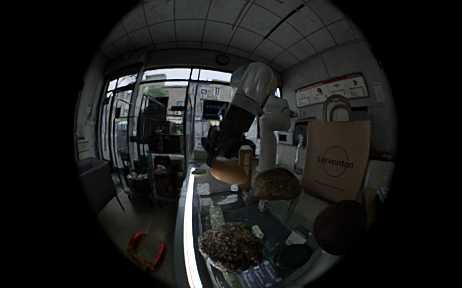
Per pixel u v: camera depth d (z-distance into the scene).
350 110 0.122
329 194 0.163
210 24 0.885
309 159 0.269
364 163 0.071
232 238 0.089
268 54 1.713
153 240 0.272
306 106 1.779
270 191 0.225
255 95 0.195
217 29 1.035
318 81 1.347
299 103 1.949
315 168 0.240
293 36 0.944
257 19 0.765
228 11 0.617
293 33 0.867
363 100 0.442
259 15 0.665
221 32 1.124
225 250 0.066
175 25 0.672
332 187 0.161
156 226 0.481
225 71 1.882
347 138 0.138
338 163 0.160
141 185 0.748
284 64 1.962
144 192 0.757
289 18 0.549
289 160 1.741
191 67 1.594
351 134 0.125
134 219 0.356
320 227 0.074
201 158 0.656
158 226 0.497
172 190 0.941
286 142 1.978
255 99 0.199
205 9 0.512
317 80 1.365
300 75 1.780
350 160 0.121
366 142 0.072
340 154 0.158
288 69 2.087
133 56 0.677
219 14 0.671
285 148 1.871
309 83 1.589
